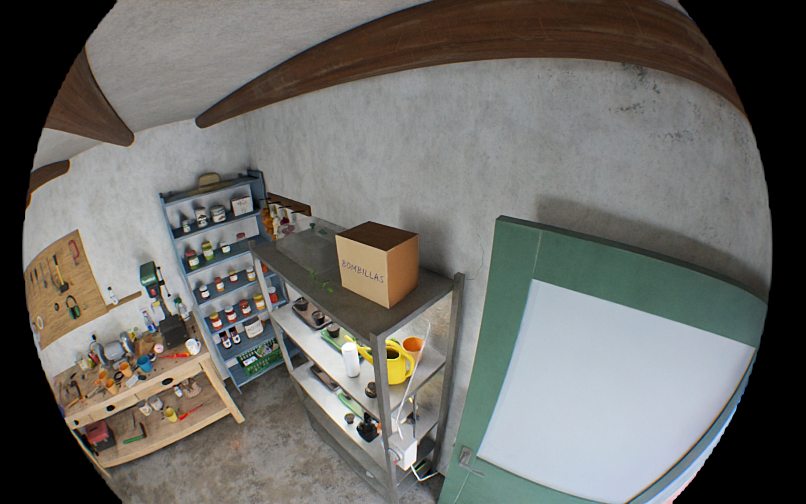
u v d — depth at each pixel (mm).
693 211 438
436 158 927
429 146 930
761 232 244
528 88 639
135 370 1406
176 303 1992
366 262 869
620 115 504
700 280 353
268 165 1918
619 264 466
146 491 1072
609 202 596
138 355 1542
